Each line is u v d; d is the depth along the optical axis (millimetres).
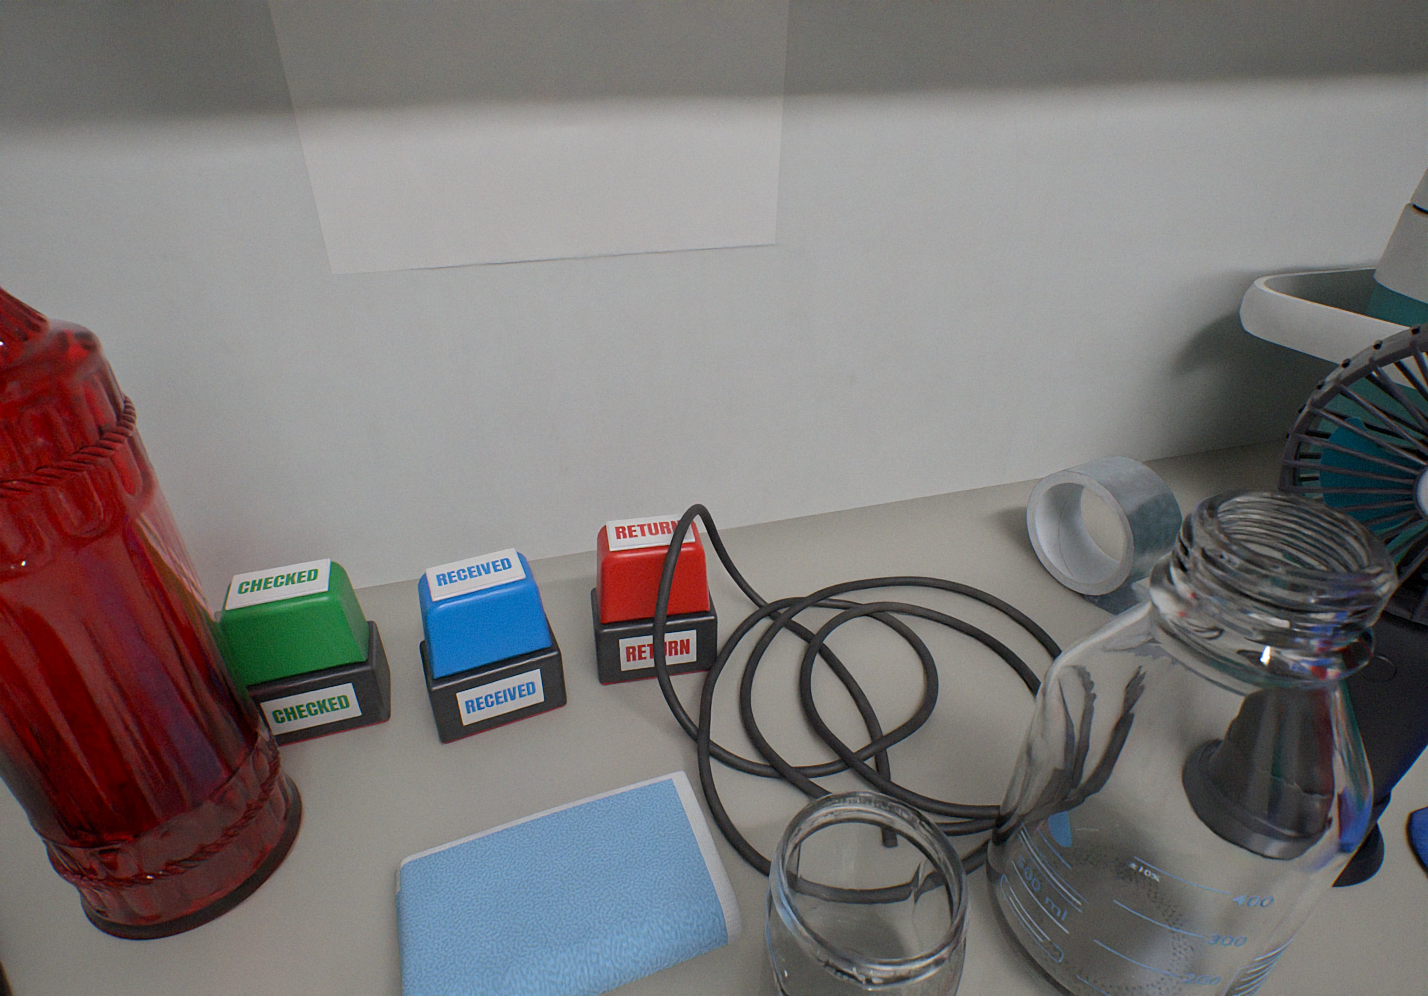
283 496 408
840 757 351
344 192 344
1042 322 479
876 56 375
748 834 320
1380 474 249
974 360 480
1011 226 440
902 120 394
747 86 365
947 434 505
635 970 263
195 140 321
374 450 409
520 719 366
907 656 403
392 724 367
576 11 331
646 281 401
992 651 406
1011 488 535
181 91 312
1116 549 478
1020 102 405
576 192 369
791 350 443
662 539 356
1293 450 261
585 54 340
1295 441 260
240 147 326
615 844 293
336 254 356
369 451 408
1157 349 515
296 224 346
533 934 265
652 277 401
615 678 384
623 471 455
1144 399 534
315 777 342
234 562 420
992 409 504
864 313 444
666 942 266
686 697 380
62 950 282
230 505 403
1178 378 533
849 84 378
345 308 369
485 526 449
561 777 342
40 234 324
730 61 358
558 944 262
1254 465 560
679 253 398
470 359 398
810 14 358
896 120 393
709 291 413
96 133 312
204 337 360
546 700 366
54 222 323
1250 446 583
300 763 348
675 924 269
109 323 347
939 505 518
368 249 358
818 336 443
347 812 328
